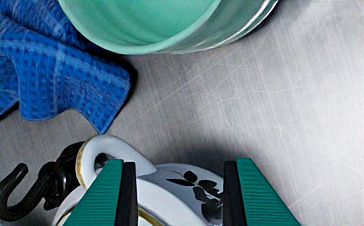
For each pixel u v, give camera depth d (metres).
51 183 0.363
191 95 0.346
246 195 0.092
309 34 0.303
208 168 0.349
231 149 0.339
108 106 0.371
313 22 0.301
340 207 0.311
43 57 0.339
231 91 0.333
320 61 0.303
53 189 0.366
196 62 0.341
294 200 0.325
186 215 0.260
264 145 0.328
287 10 0.307
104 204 0.090
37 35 0.340
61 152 0.409
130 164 0.101
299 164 0.319
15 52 0.340
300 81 0.310
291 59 0.311
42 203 0.429
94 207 0.089
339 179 0.309
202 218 0.270
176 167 0.313
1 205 0.337
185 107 0.350
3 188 0.333
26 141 0.426
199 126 0.347
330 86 0.302
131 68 0.365
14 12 0.368
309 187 0.319
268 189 0.093
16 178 0.336
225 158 0.342
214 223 0.273
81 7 0.291
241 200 0.093
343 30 0.293
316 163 0.314
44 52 0.338
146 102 0.364
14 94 0.394
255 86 0.324
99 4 0.310
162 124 0.361
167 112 0.357
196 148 0.351
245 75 0.326
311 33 0.302
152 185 0.269
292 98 0.315
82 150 0.268
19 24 0.354
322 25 0.298
